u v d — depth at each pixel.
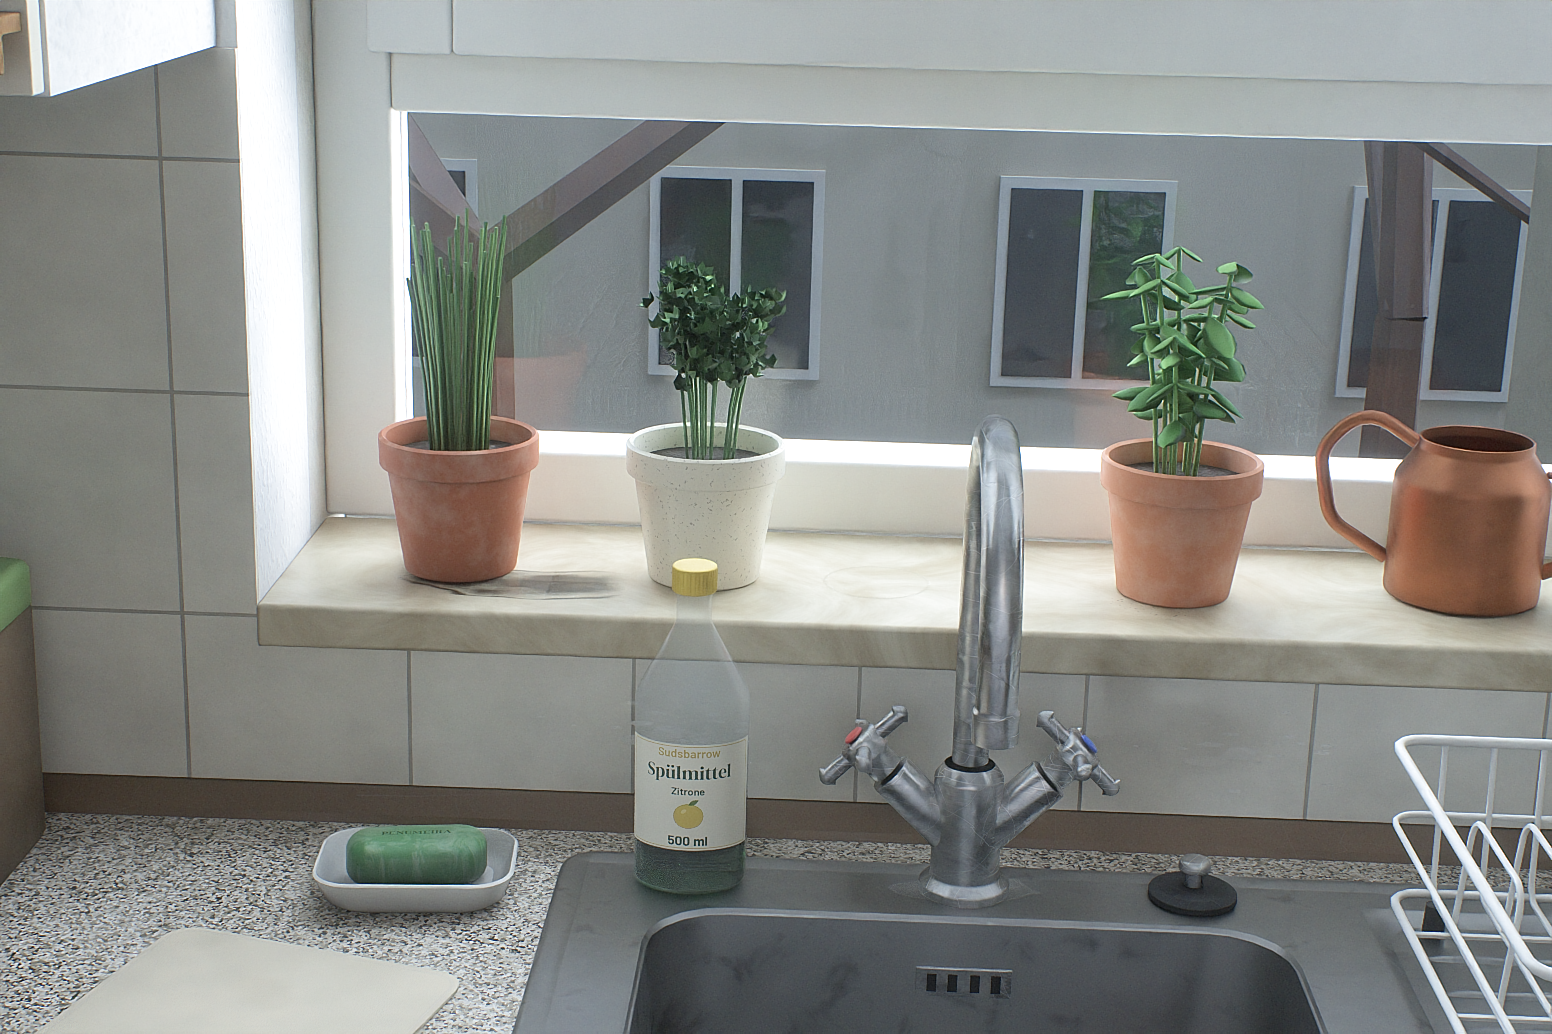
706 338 1.543
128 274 1.482
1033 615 1.553
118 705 1.563
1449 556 1.564
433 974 1.355
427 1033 1.294
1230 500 1.542
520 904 1.453
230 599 1.540
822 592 1.589
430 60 1.642
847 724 1.549
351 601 1.544
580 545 1.680
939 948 1.449
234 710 1.562
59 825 1.551
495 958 1.382
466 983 1.352
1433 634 1.537
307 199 1.645
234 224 1.470
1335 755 1.543
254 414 1.516
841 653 1.529
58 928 1.407
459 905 1.428
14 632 1.459
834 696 1.544
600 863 1.508
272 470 1.569
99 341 1.494
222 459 1.513
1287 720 1.538
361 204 1.672
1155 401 1.550
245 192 1.475
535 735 1.559
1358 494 1.705
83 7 1.193
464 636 1.535
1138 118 1.636
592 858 1.513
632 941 1.403
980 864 1.459
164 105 1.451
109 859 1.502
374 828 1.466
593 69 1.640
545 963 1.369
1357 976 1.385
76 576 1.539
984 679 1.236
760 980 1.457
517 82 1.644
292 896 1.456
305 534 1.673
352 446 1.722
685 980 1.450
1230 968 1.442
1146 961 1.446
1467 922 1.468
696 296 1.520
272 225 1.547
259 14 1.496
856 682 1.541
